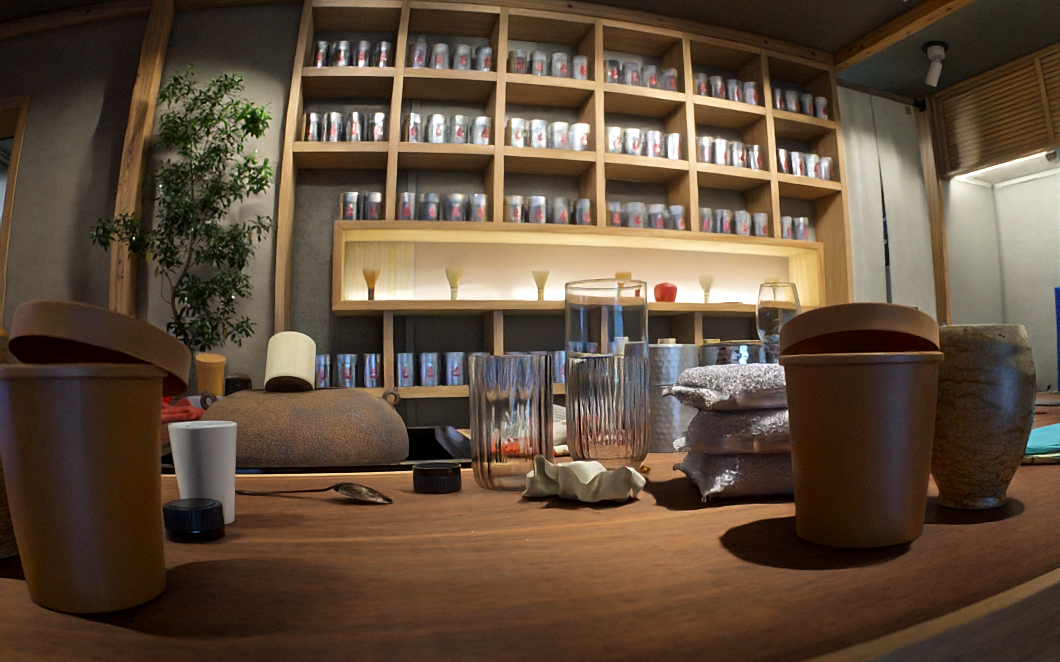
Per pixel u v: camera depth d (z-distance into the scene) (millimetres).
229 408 652
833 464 321
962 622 204
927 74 2792
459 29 2285
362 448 682
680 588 273
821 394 323
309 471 576
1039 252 2940
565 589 275
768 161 2565
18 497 177
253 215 1936
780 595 257
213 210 1796
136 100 1702
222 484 355
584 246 2445
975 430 359
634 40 2459
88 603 187
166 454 676
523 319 2423
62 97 1645
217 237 1739
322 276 2171
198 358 1611
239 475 544
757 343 763
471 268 2303
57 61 1623
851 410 314
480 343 2368
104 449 197
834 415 319
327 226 2176
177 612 210
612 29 2361
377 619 231
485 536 367
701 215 2457
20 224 1603
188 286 1698
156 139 1801
